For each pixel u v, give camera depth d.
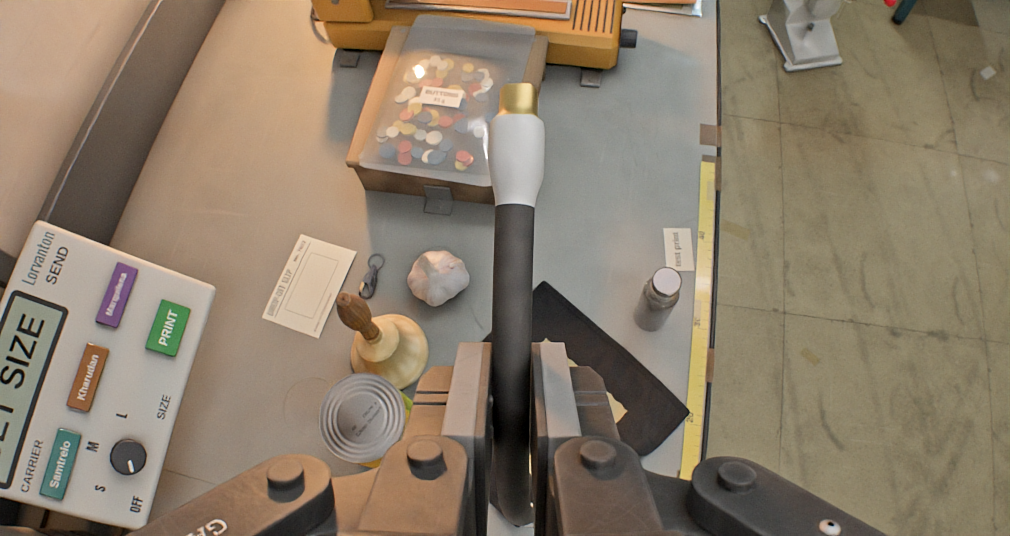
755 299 1.499
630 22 0.768
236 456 0.587
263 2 0.838
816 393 1.395
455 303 0.635
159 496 0.575
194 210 0.705
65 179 0.608
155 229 0.699
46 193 0.620
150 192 0.721
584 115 0.714
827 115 1.698
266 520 0.068
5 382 0.417
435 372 0.117
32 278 0.445
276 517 0.069
